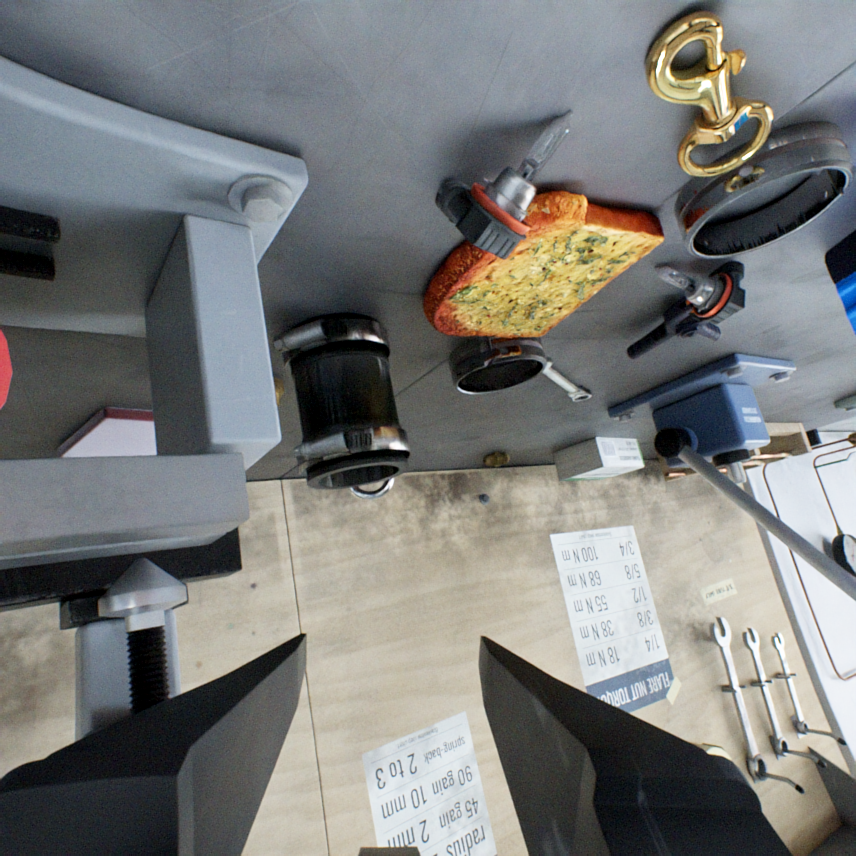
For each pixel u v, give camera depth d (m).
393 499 0.800
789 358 0.650
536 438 0.789
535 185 0.272
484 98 0.217
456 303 0.338
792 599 1.281
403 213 0.272
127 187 0.209
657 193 0.297
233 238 0.234
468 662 0.786
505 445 0.794
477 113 0.223
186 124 0.203
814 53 0.234
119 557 0.228
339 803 0.640
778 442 1.119
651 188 0.292
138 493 0.191
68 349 0.331
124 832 0.099
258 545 0.678
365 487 0.781
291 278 0.305
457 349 0.433
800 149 0.265
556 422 0.724
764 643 1.184
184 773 0.101
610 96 0.229
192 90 0.191
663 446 0.663
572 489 1.010
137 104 0.193
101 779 0.097
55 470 0.180
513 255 0.301
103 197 0.211
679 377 0.636
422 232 0.289
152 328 0.270
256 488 0.697
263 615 0.657
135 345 0.341
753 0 0.206
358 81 0.200
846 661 1.319
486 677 0.167
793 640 1.246
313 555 0.711
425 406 0.557
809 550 0.551
